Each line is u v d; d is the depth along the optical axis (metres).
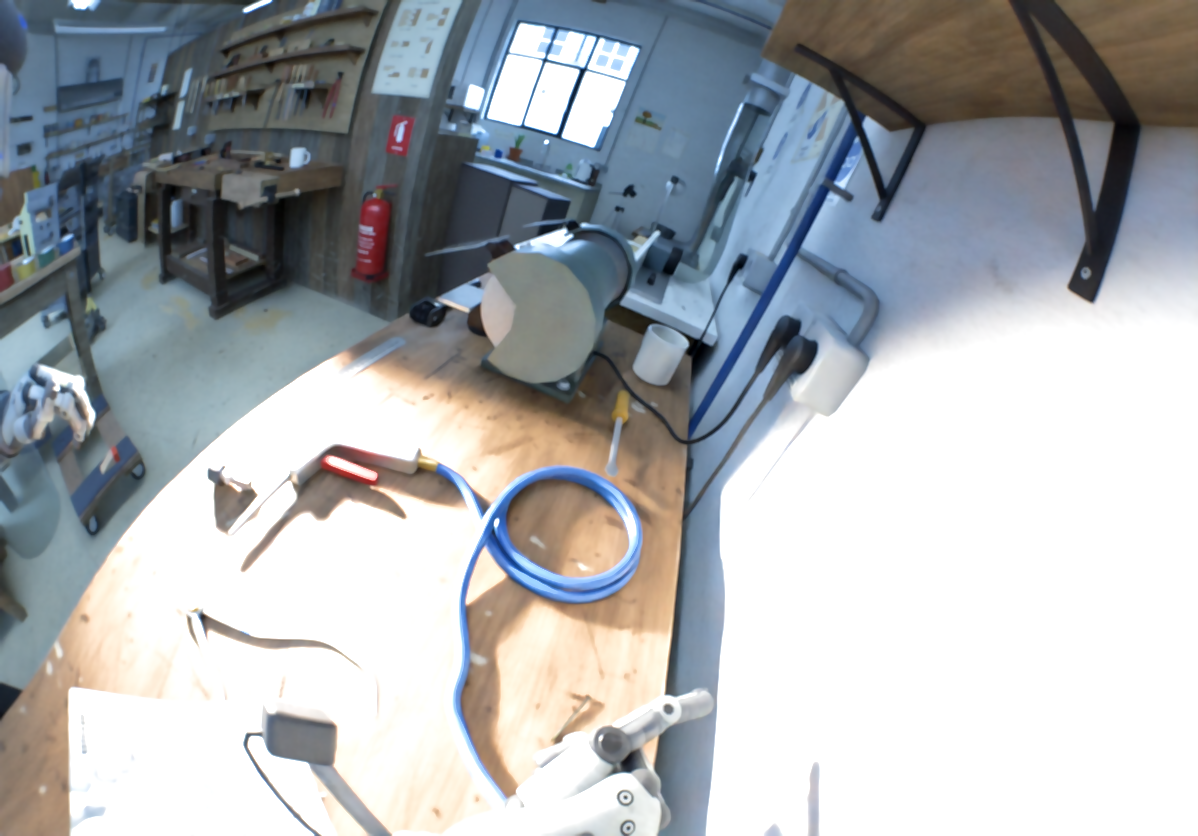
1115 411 0.081
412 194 1.642
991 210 0.194
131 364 0.973
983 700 0.105
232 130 1.406
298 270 1.974
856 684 0.196
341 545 0.302
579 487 0.477
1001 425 0.166
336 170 1.488
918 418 0.246
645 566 0.419
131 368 0.962
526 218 1.783
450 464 0.428
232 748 0.124
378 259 1.739
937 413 0.227
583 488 0.478
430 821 0.165
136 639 0.120
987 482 0.166
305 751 0.070
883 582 0.220
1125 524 0.062
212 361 1.291
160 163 0.963
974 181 0.215
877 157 0.418
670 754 0.354
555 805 0.117
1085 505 0.092
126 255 1.390
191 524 0.229
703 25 2.425
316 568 0.275
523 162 3.484
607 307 0.762
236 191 1.038
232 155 1.440
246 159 1.236
